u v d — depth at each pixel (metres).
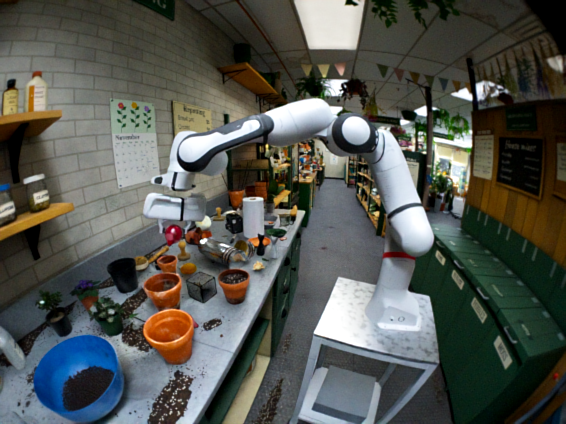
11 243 0.500
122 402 0.391
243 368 0.929
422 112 3.784
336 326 0.660
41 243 0.623
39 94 0.387
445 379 0.972
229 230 1.446
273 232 1.387
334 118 0.498
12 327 0.469
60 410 0.292
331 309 0.742
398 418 0.855
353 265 2.695
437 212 4.992
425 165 2.793
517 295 0.622
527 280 0.647
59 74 0.516
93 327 0.630
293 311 1.986
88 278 0.828
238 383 0.850
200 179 1.658
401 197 0.485
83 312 0.699
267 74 2.342
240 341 0.606
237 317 0.703
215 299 0.798
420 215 0.460
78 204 0.771
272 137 0.507
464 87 1.635
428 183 2.825
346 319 0.684
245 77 1.855
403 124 5.933
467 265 1.042
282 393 1.209
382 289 0.620
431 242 0.441
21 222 0.397
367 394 0.839
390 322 0.612
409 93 2.783
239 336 0.622
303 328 1.767
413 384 0.501
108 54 0.688
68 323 0.581
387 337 0.575
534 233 0.619
